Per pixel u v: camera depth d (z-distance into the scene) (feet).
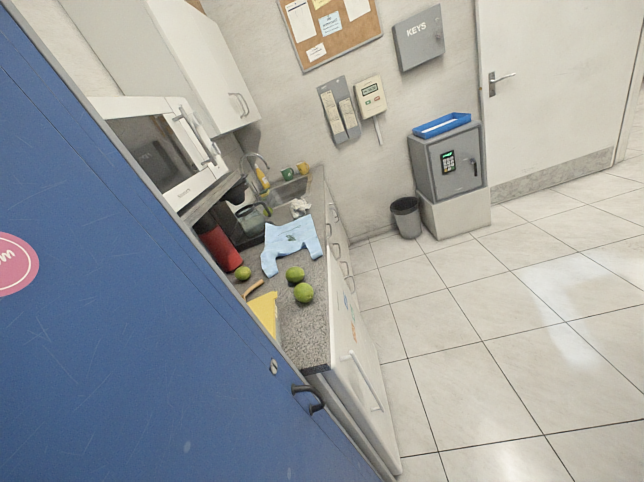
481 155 5.569
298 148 6.700
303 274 2.612
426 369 4.153
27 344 0.530
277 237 3.773
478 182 5.903
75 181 0.732
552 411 3.172
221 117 3.803
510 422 3.234
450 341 4.388
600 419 2.962
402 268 6.382
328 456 1.711
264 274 3.080
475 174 5.640
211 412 0.918
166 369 0.807
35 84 0.715
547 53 5.294
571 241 5.158
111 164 0.863
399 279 6.099
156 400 0.745
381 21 5.354
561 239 5.291
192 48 3.631
